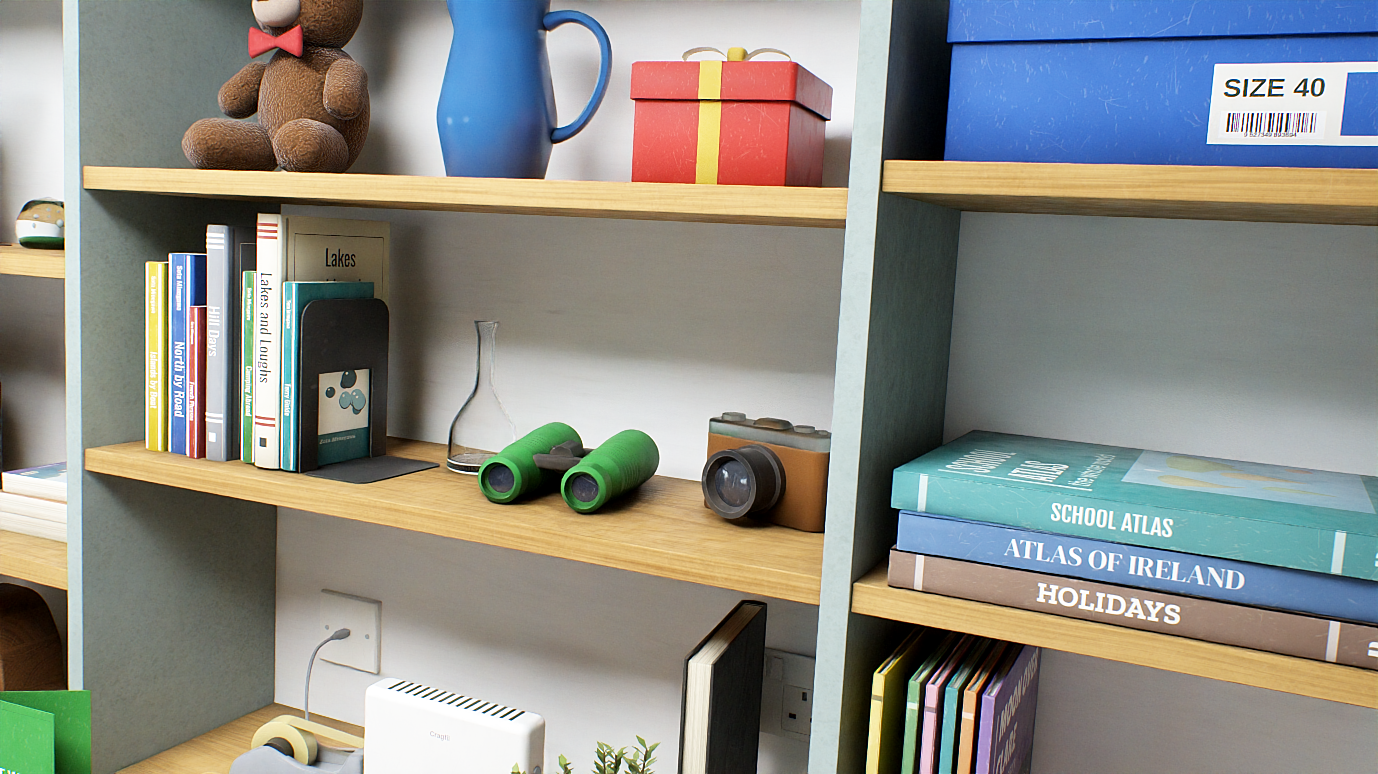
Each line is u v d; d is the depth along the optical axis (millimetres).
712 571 892
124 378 1215
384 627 1377
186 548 1311
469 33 1054
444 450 1275
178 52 1236
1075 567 784
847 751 880
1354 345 930
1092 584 780
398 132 1309
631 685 1240
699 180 946
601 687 1256
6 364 1625
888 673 855
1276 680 732
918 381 968
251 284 1119
